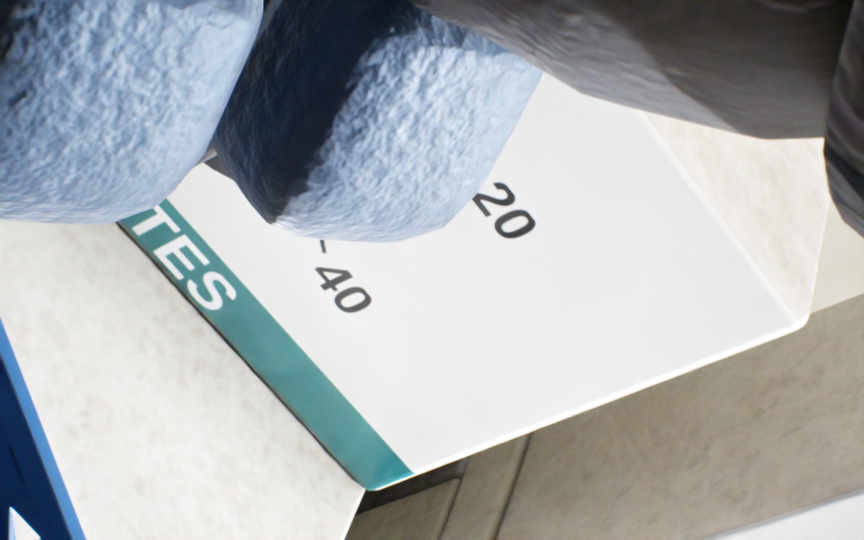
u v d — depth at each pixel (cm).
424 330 52.9
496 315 51.8
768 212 49.4
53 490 33.1
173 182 8.9
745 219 48.1
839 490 52.7
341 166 9.4
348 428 56.5
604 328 51.0
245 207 51.8
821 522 53.4
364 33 9.0
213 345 55.4
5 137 8.2
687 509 56.6
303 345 54.7
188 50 8.3
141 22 8.1
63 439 49.2
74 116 8.2
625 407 63.9
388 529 68.3
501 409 54.1
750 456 56.7
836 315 59.7
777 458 55.6
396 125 9.3
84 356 50.9
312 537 55.8
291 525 55.2
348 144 9.3
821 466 53.9
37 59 8.0
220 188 51.6
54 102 8.1
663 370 51.4
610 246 49.1
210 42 8.4
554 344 51.9
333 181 9.4
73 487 48.9
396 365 54.2
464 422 54.9
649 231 48.4
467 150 9.7
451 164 9.8
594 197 48.2
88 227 52.9
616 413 64.0
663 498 58.0
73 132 8.3
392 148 9.4
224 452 54.0
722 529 55.0
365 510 71.0
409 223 10.0
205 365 54.7
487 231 49.9
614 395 52.6
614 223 48.5
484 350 52.8
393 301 52.6
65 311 51.0
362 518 70.4
